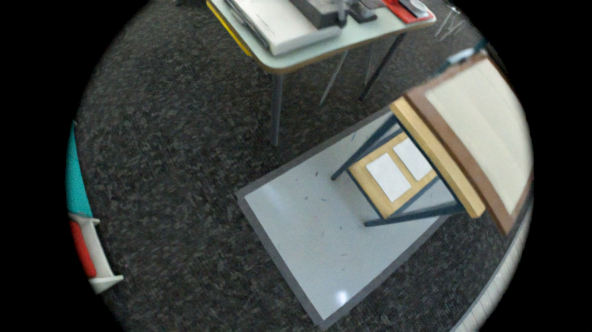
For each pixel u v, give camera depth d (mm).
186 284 945
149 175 1069
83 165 1018
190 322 896
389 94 1488
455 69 384
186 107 1220
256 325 938
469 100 357
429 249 1179
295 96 1355
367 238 1143
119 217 981
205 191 1092
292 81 1389
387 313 1038
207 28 1440
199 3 1523
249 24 562
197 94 1257
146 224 995
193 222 1037
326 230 1123
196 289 946
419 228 1207
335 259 1085
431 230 1214
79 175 914
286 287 1012
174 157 1120
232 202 1096
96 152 1054
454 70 382
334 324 988
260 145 1216
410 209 1234
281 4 585
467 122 338
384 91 1489
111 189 1013
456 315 1079
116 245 938
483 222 1294
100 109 1132
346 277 1065
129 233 968
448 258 1179
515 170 328
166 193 1057
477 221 1288
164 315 885
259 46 574
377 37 681
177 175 1093
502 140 343
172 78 1267
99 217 960
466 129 332
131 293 885
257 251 1043
